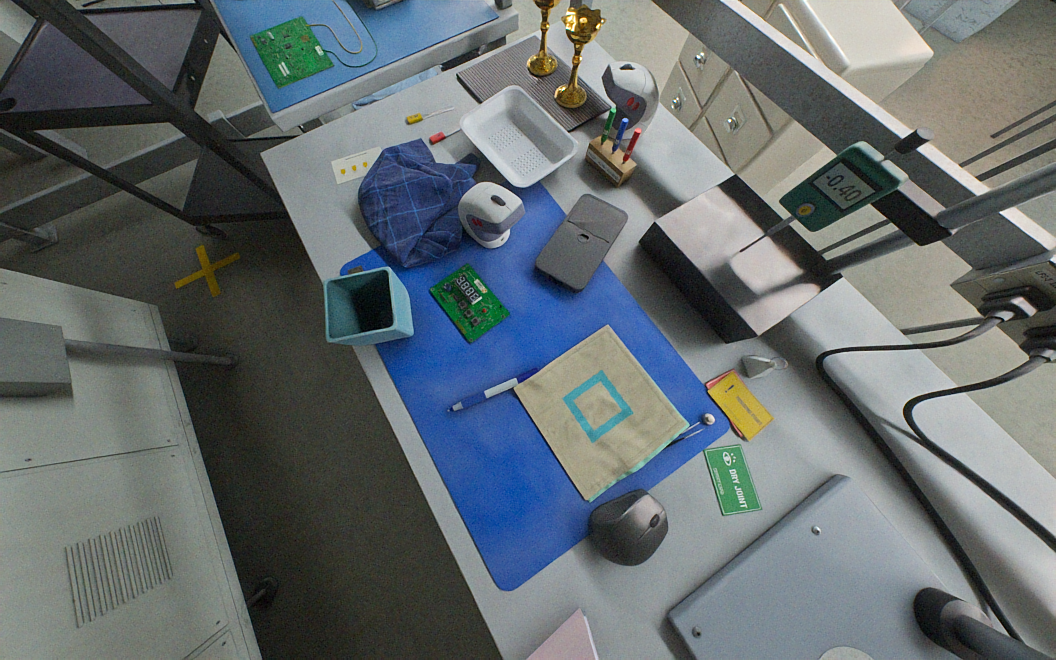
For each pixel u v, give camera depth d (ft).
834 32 2.507
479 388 1.140
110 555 2.300
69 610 2.005
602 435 1.079
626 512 0.926
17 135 2.772
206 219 4.173
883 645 0.869
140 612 2.275
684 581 0.963
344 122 1.543
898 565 0.923
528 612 0.945
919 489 1.008
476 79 1.597
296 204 1.401
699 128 4.051
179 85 2.682
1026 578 0.952
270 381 4.112
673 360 1.161
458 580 3.428
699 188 1.396
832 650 0.866
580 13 1.265
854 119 0.951
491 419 1.107
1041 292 0.772
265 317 4.381
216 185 4.290
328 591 3.415
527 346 1.185
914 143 0.605
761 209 1.152
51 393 2.504
